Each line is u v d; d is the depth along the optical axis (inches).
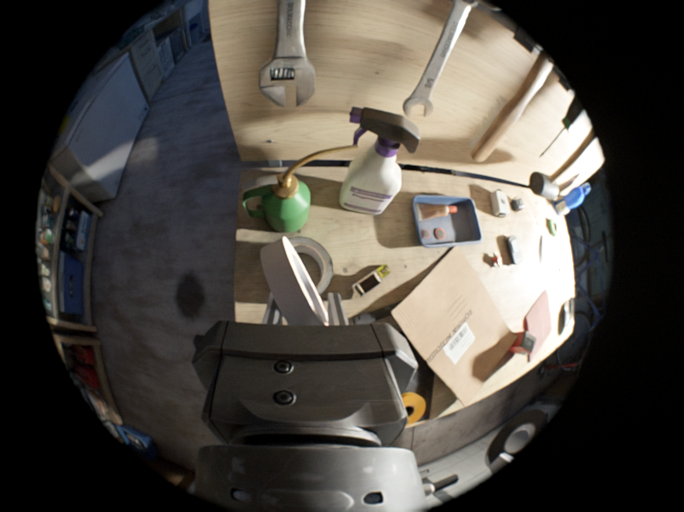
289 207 15.04
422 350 16.24
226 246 52.60
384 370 3.92
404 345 4.85
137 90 48.89
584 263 66.81
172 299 47.63
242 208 18.21
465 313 17.45
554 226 21.82
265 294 16.64
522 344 14.63
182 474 26.36
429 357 16.10
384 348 4.35
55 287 23.45
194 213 53.88
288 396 3.30
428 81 7.77
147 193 53.90
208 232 53.01
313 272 17.43
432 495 20.37
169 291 48.03
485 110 11.89
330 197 19.18
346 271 17.68
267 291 16.72
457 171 65.69
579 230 72.08
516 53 6.08
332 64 9.89
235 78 10.03
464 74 9.43
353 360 4.18
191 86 66.73
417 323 16.71
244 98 11.58
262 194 14.33
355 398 3.33
